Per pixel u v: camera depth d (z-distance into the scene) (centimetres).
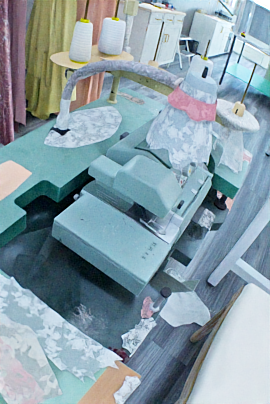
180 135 41.2
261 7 307.3
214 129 250.4
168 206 50.4
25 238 67.3
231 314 77.6
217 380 62.0
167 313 127.1
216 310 129.5
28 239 67.2
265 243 162.2
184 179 62.2
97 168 56.0
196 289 136.8
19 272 61.5
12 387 32.0
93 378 33.6
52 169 65.7
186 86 37.8
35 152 69.1
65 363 34.9
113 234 55.6
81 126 78.7
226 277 142.8
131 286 52.6
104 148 73.1
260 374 61.5
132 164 53.4
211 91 36.5
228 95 329.1
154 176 51.5
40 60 190.6
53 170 65.5
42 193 66.1
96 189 62.9
